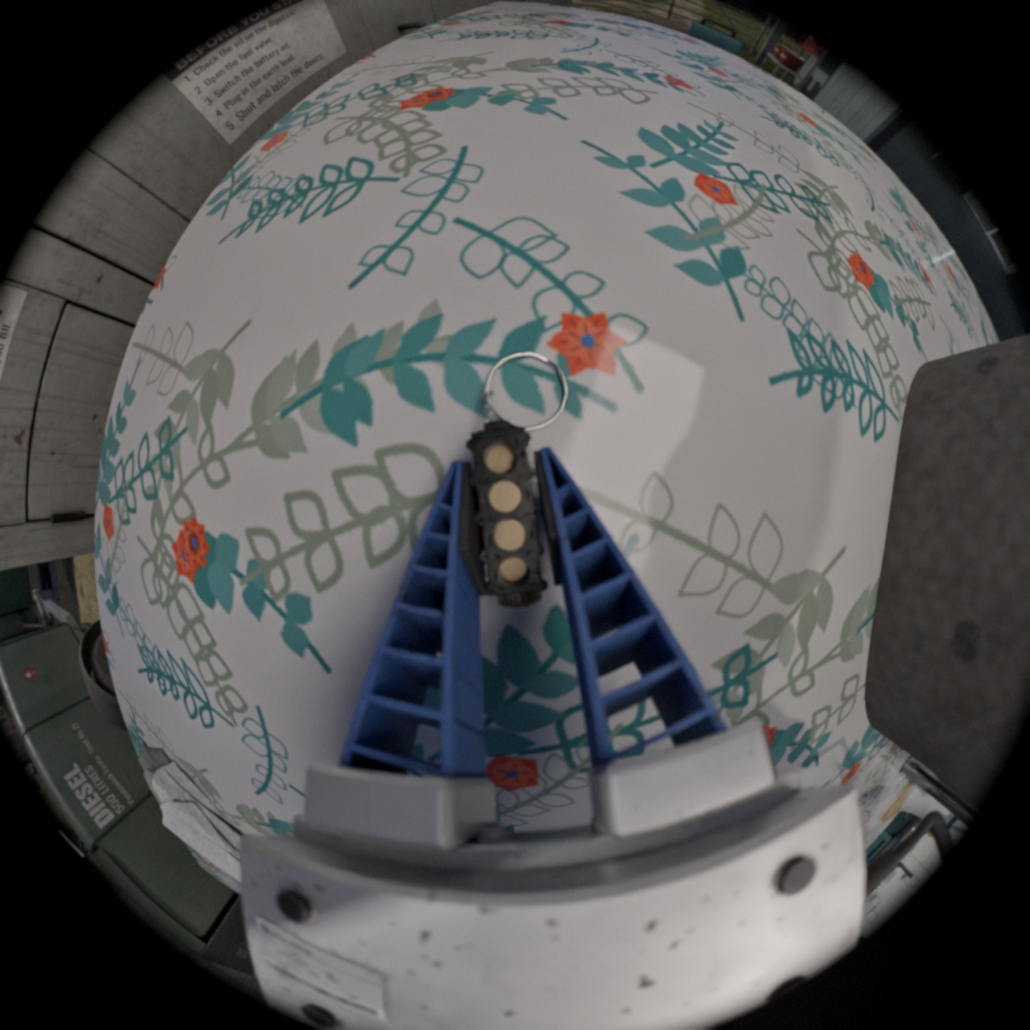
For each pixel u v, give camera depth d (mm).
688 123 100
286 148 105
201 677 124
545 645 118
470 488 92
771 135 96
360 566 117
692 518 114
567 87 100
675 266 109
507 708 119
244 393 115
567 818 123
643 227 108
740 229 106
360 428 115
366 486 116
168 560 120
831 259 104
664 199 106
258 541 118
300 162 107
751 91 88
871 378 108
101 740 366
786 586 115
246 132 124
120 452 118
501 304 111
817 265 105
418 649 71
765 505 113
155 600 122
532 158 106
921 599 79
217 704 125
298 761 125
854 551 113
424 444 115
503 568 93
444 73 100
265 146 105
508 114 104
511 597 102
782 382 110
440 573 68
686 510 114
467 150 106
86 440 143
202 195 143
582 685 60
